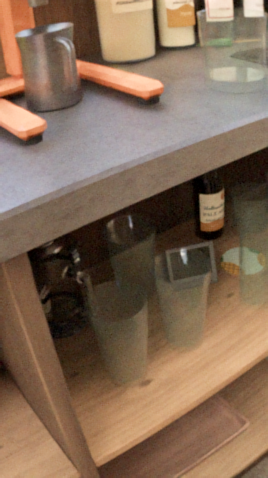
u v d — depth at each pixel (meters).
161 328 0.797
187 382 0.697
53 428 0.579
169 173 0.421
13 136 0.474
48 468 0.588
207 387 0.685
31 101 0.522
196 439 1.011
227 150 0.452
